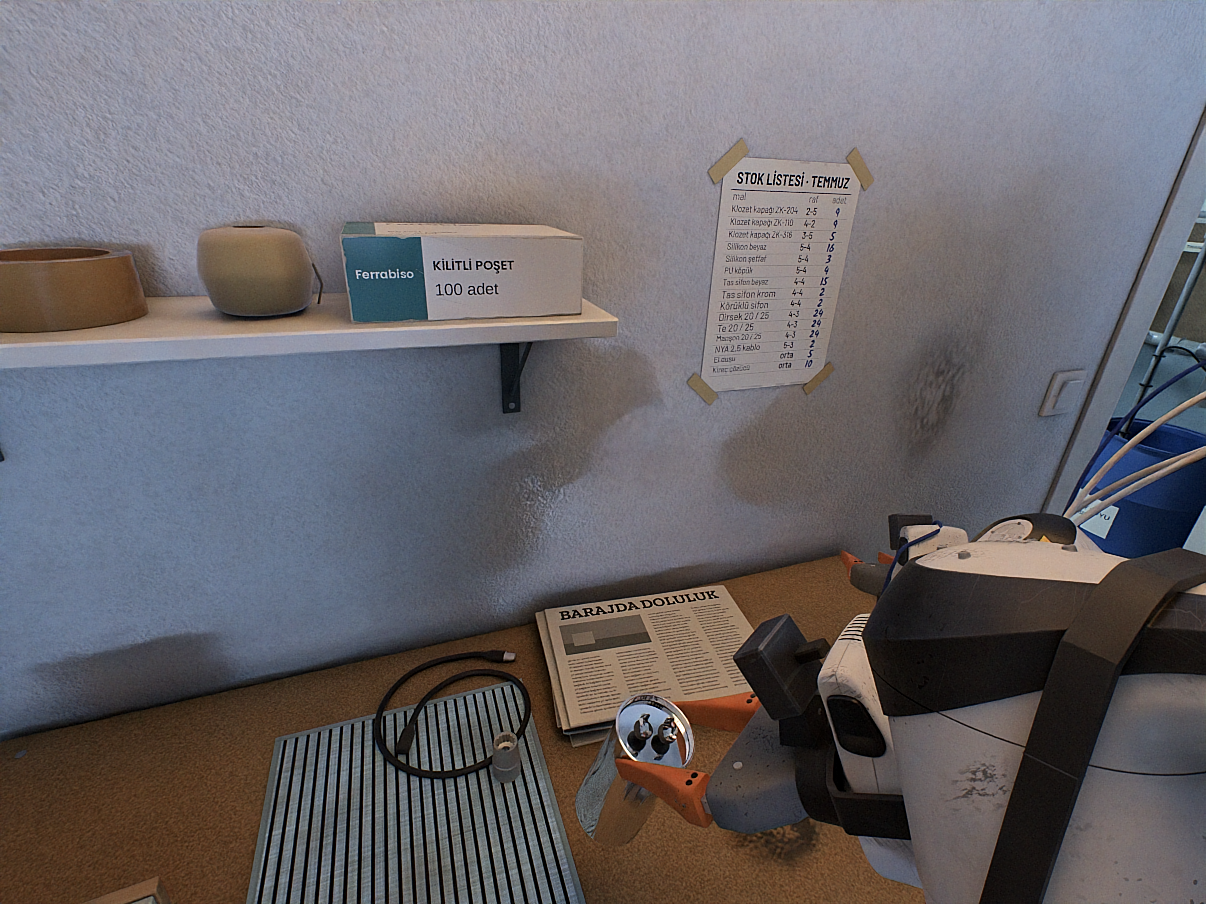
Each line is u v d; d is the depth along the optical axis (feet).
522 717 2.290
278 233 1.533
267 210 1.798
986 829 0.567
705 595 2.851
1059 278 3.203
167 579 2.141
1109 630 0.501
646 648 2.511
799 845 1.890
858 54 2.273
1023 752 0.536
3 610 1.987
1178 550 0.588
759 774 1.103
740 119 2.211
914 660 0.622
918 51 2.359
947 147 2.595
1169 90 2.932
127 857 1.780
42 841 1.812
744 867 1.824
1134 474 1.750
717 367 2.625
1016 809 0.538
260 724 2.222
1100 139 2.899
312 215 1.845
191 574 2.165
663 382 2.561
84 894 1.686
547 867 1.794
